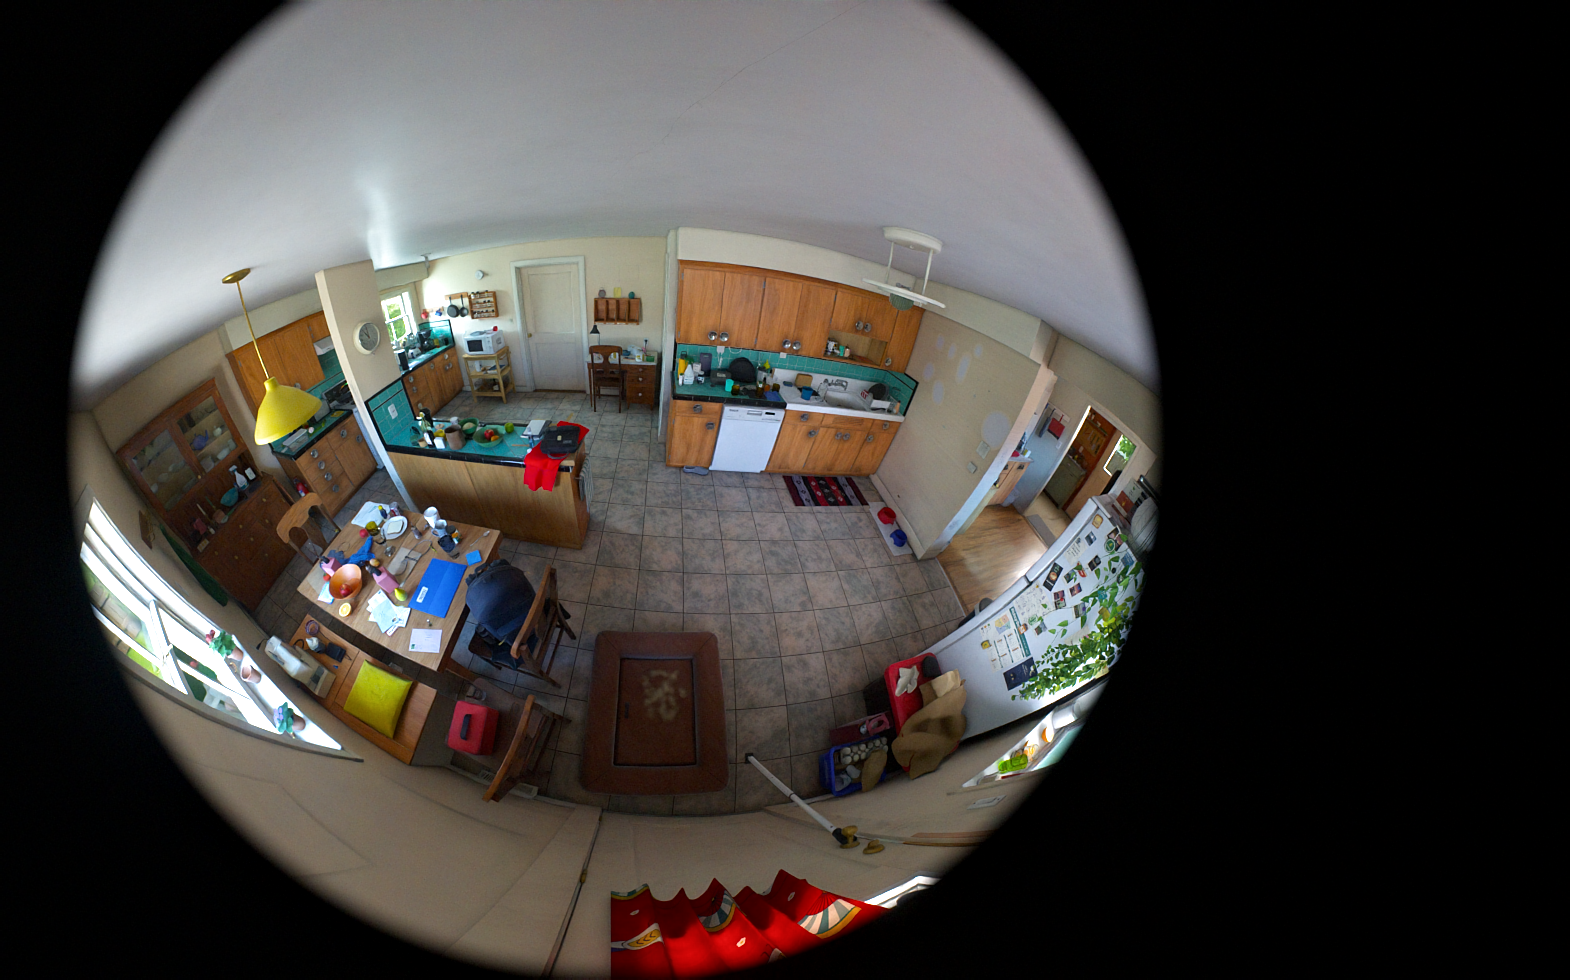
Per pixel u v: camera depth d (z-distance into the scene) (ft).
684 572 7.145
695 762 3.251
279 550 5.760
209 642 1.278
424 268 12.292
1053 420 4.473
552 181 2.317
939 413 6.065
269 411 2.168
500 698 3.518
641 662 4.958
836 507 8.540
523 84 0.667
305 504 4.687
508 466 6.377
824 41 0.257
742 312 7.821
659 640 5.099
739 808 2.520
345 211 1.551
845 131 0.736
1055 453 4.404
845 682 4.142
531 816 1.960
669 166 1.899
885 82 0.303
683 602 6.447
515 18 0.295
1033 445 5.752
